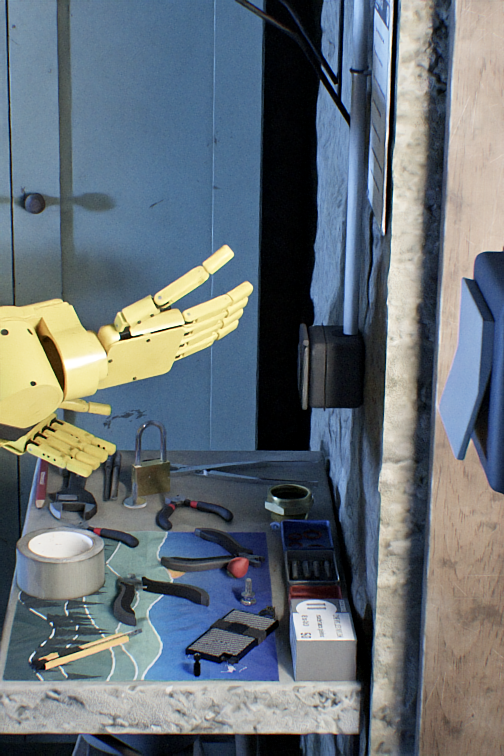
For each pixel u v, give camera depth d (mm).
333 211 2700
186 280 1853
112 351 1879
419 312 1911
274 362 3594
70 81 3016
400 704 2051
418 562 1998
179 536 2455
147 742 2517
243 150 3051
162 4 2981
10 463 3212
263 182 3480
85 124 3039
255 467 2681
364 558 2217
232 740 3391
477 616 1946
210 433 3204
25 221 3079
